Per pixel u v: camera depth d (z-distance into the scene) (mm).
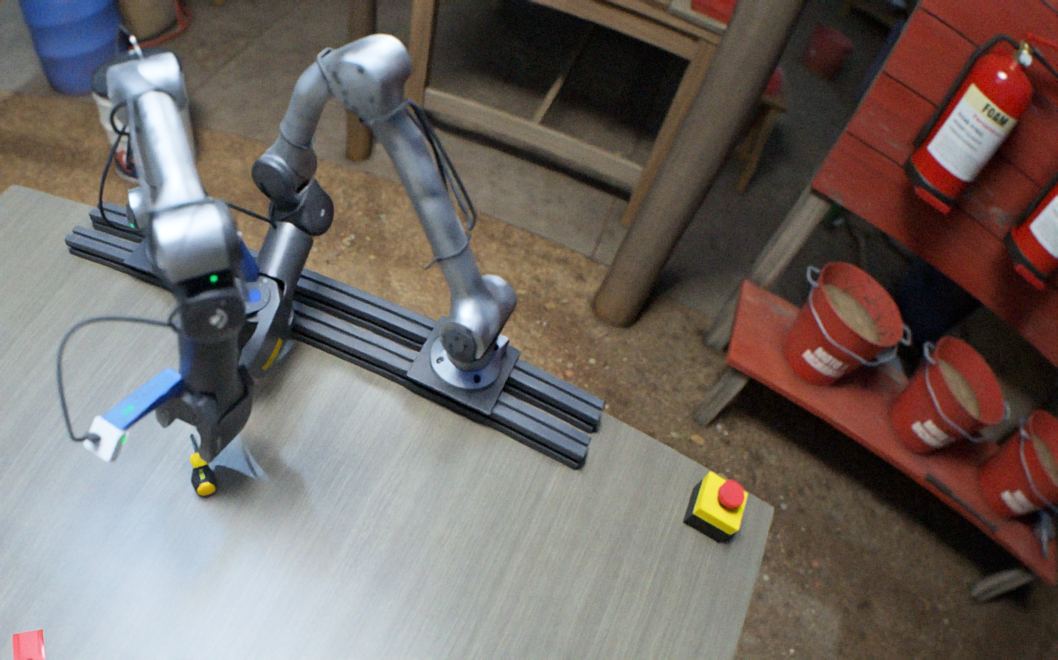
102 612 901
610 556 884
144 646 883
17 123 2480
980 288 1099
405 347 1007
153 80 574
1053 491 1110
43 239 1135
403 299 2020
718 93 1129
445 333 837
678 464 922
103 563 923
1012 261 972
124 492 955
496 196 2156
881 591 1632
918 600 1612
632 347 1930
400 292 2030
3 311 1084
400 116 622
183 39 2614
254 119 2357
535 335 1956
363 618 878
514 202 2144
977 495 1371
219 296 597
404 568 896
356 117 2047
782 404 1845
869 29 2819
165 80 576
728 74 1073
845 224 2109
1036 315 1016
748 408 1845
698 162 1311
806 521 1717
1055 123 636
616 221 2105
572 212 2122
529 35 2538
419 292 2027
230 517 933
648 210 1542
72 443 987
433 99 2066
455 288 793
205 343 653
